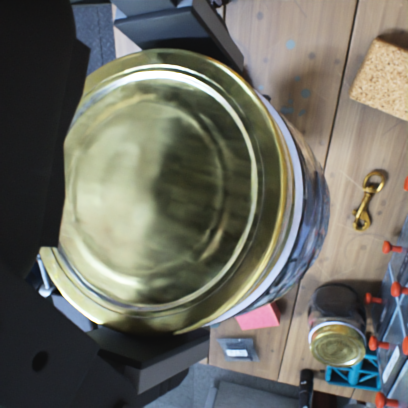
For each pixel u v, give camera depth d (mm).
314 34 393
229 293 81
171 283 87
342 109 425
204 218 86
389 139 428
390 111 385
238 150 84
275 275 93
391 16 366
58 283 97
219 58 102
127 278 91
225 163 85
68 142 101
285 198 79
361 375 641
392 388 413
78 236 97
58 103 51
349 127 433
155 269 89
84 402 59
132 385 70
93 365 60
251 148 82
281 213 78
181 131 89
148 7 84
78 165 99
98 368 61
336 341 483
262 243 79
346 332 473
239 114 83
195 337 99
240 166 84
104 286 94
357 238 505
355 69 400
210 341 696
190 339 96
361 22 376
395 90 374
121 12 91
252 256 80
